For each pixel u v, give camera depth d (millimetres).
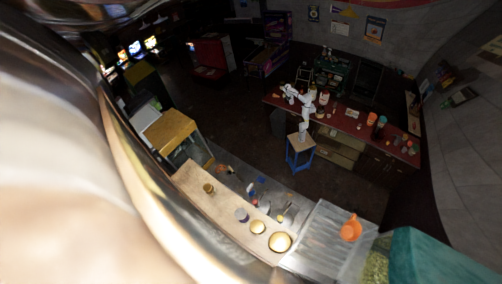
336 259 882
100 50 1999
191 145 2040
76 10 913
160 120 1518
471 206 885
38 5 857
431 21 1862
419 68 2267
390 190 2025
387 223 1613
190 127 1442
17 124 103
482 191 880
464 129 1116
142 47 7151
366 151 1951
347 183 2408
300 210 1461
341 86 3800
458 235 878
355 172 2355
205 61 4734
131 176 198
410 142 1593
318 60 3429
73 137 132
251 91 4372
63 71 315
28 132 102
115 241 80
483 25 1580
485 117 1054
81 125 171
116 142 253
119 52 5710
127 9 1181
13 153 84
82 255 63
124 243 85
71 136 131
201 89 4808
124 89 6272
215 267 124
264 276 237
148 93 2048
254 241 877
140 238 112
